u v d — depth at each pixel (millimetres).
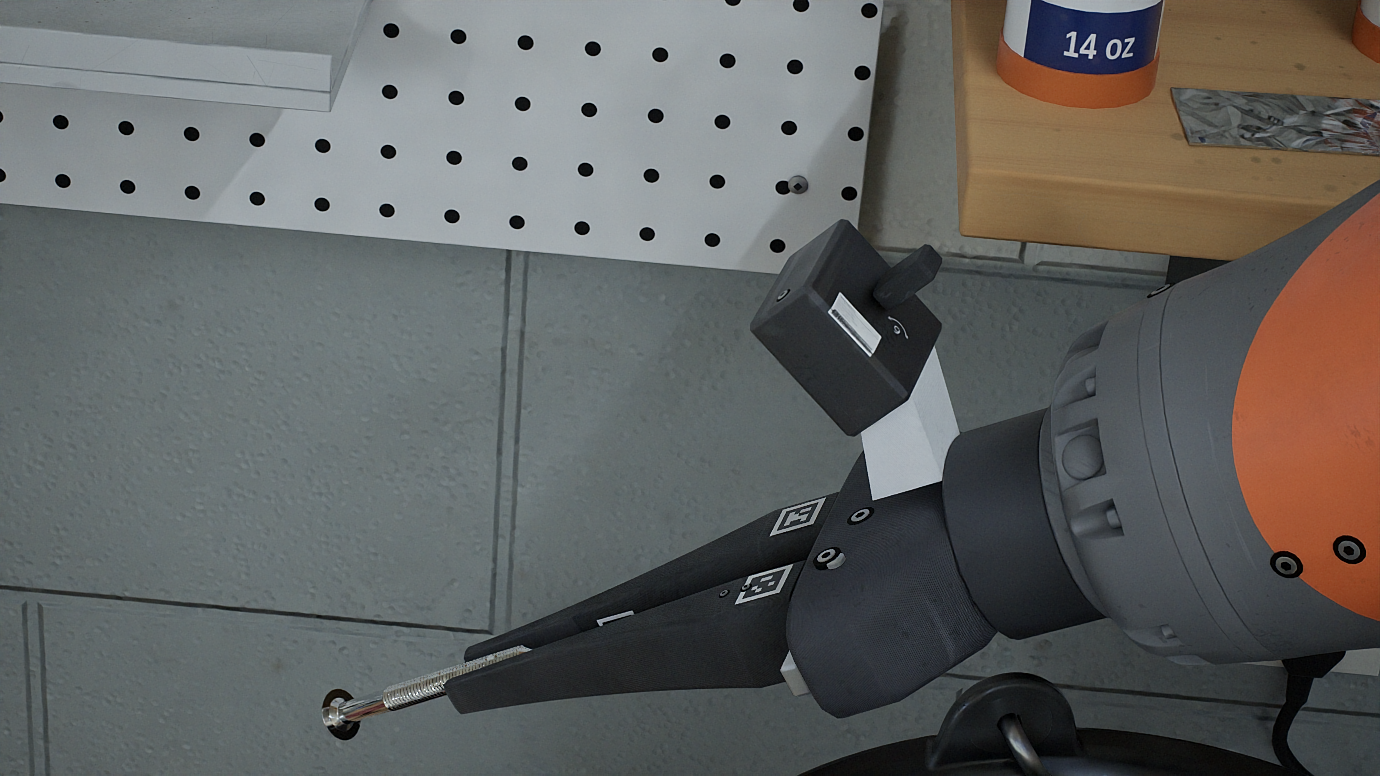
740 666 856
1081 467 785
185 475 1285
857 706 821
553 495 1278
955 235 1205
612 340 1239
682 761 1344
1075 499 783
